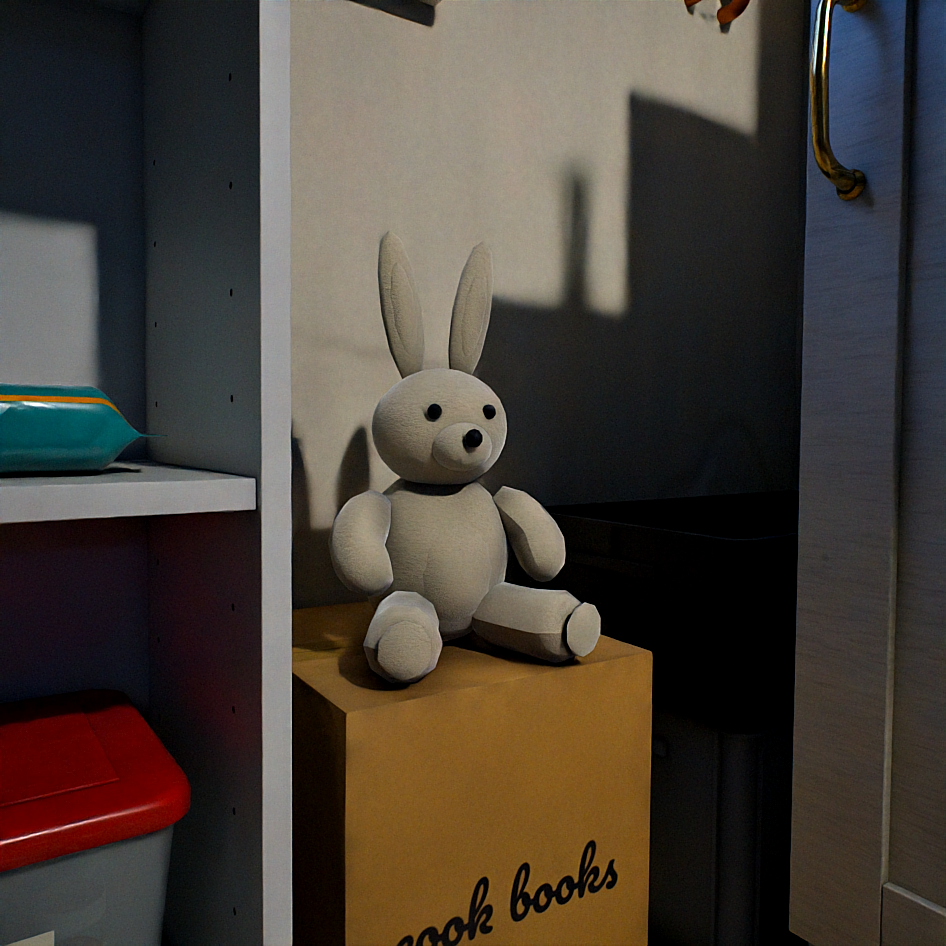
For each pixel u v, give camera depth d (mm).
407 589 605
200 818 563
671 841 762
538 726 570
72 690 657
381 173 838
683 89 1087
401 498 618
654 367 1077
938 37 514
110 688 673
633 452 1061
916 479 531
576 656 612
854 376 556
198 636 560
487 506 635
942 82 513
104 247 658
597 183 1007
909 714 537
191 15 547
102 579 667
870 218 545
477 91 901
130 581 679
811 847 590
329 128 804
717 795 712
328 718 513
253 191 451
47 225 634
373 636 534
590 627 575
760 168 1185
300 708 555
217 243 508
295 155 785
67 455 447
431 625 540
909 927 532
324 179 803
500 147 922
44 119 630
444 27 874
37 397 438
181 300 581
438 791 528
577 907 598
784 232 1223
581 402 1006
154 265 646
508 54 923
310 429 805
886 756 544
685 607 724
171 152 596
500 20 915
